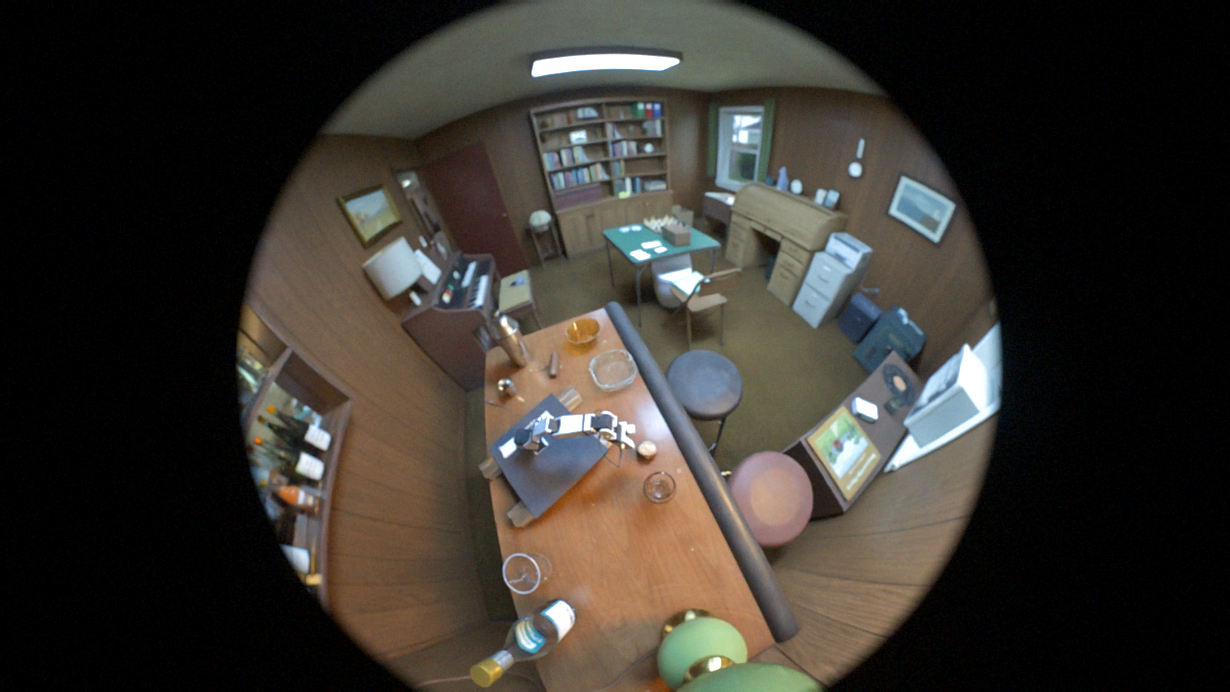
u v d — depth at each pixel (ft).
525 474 1.585
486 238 8.940
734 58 2.673
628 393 2.114
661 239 6.232
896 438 2.061
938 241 2.235
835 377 5.314
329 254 2.001
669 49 2.689
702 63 3.360
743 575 1.089
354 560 1.250
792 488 2.019
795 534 1.732
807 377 5.480
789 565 1.658
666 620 0.981
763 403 5.244
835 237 4.887
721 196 8.755
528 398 2.193
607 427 1.234
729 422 5.090
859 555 0.970
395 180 3.881
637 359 2.279
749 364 6.011
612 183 8.950
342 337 2.336
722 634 0.637
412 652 1.014
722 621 0.738
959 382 0.983
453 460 4.674
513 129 6.143
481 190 7.283
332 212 1.900
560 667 0.774
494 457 1.683
